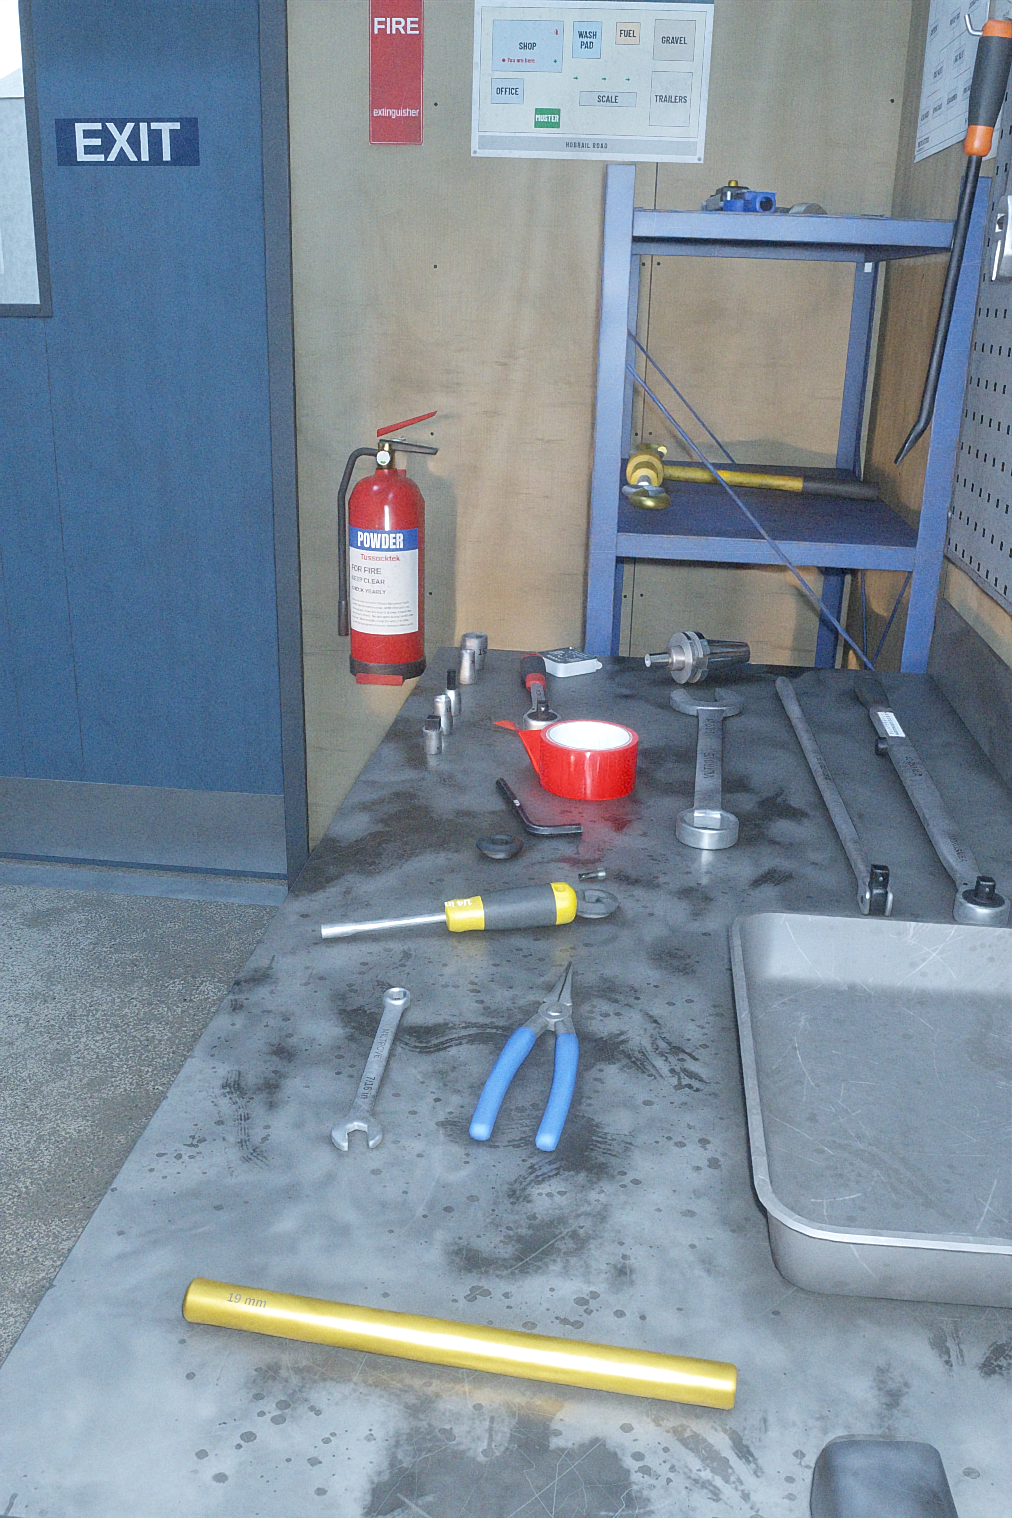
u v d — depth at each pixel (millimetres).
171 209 2512
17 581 2822
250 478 2685
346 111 2269
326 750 2708
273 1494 493
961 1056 794
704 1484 502
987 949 860
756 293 2303
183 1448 511
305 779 2727
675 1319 587
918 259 1974
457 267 2344
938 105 1861
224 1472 501
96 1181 1997
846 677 1593
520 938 933
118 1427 520
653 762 1287
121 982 2572
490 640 2585
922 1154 701
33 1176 2001
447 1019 827
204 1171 677
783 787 1232
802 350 2328
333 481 2507
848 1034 816
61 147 2492
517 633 2574
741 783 1239
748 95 2190
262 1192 663
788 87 2179
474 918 928
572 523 2485
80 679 2888
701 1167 692
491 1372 551
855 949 870
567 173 2267
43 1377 542
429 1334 553
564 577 2524
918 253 1771
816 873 1050
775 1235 604
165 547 2758
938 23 1882
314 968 884
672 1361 540
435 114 2256
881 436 2220
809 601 2488
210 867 3018
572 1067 759
